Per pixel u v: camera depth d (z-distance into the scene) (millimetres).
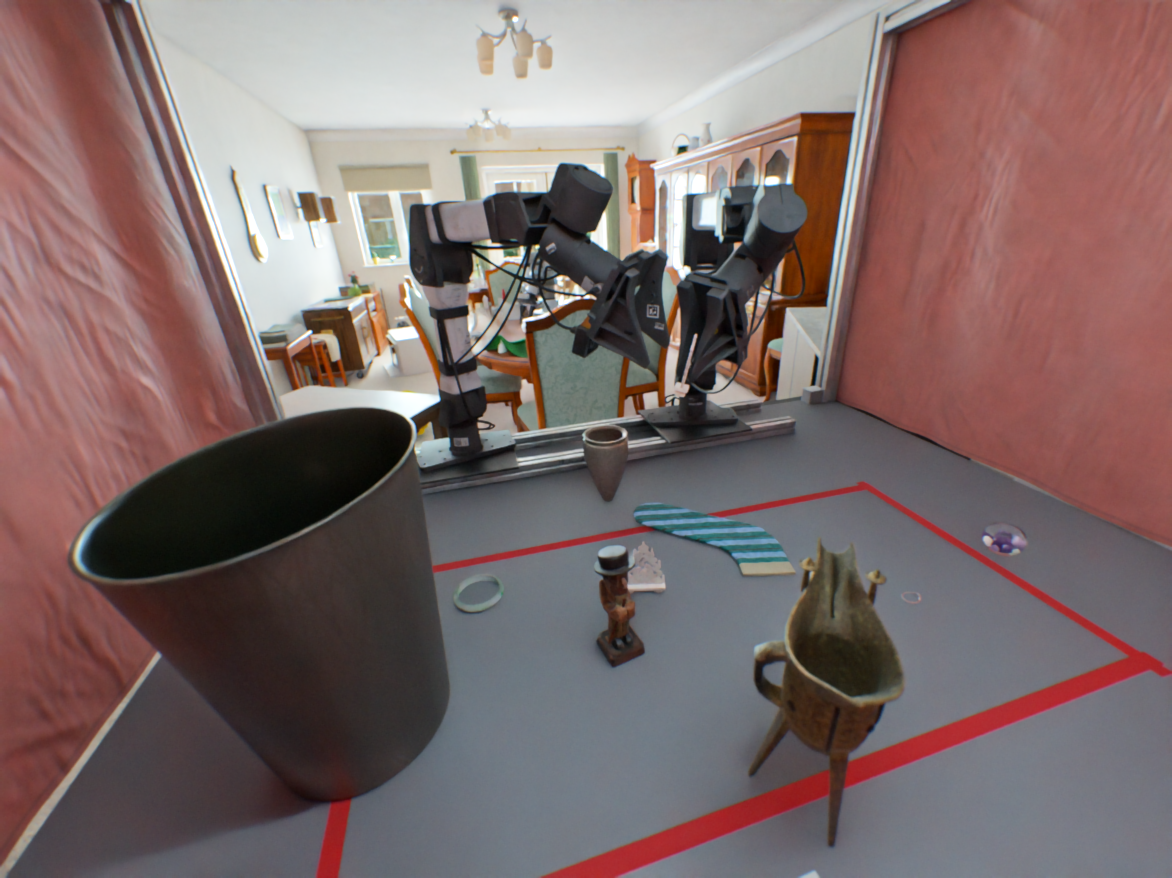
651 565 688
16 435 454
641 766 434
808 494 840
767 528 755
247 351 860
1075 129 702
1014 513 758
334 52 3305
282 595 294
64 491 496
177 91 2965
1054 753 426
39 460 473
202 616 275
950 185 887
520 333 2673
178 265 758
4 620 419
